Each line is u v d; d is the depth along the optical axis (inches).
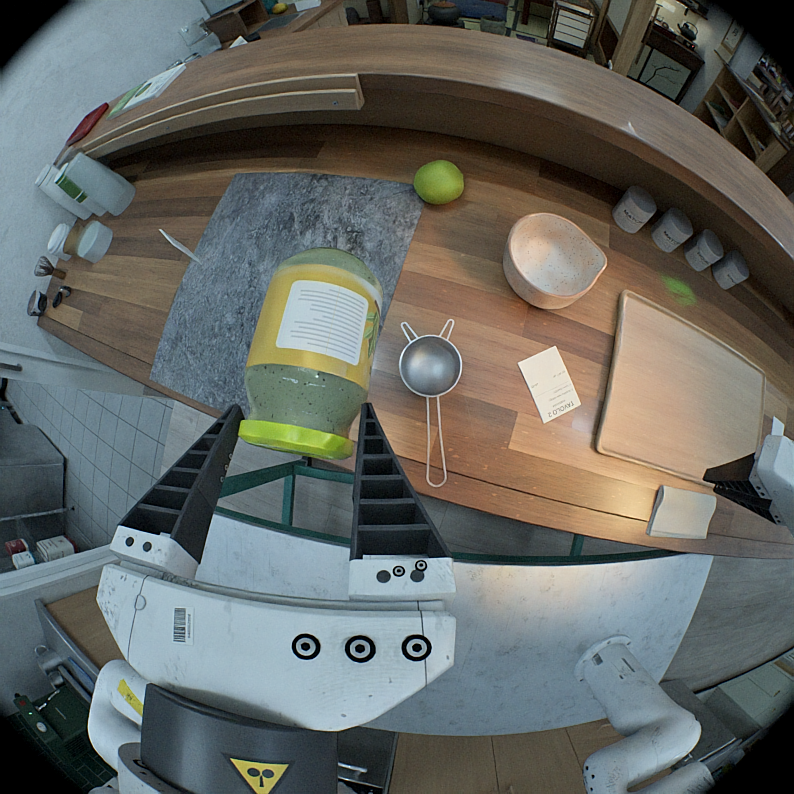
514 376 16.37
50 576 26.23
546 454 15.82
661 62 35.53
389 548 4.59
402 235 17.65
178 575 3.78
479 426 16.36
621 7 18.32
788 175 15.33
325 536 20.02
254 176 19.49
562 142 15.02
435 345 16.55
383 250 17.69
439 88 10.55
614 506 15.03
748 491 5.53
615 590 16.09
